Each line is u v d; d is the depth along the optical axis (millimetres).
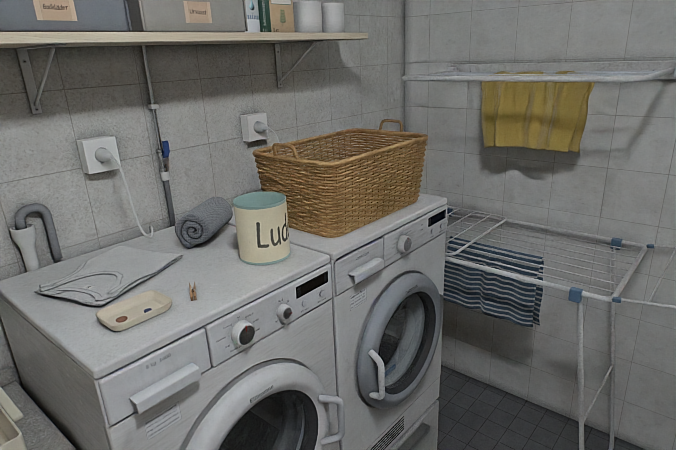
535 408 2347
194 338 948
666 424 1999
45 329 938
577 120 1708
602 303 2026
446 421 2289
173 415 950
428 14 2157
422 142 1542
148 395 867
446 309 2564
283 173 1346
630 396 2062
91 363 824
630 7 1674
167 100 1428
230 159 1642
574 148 1758
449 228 2407
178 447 976
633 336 1983
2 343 1218
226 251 1274
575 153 1926
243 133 1652
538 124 1766
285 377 1112
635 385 2035
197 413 996
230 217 1403
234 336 1010
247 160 1698
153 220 1469
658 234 1818
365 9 2016
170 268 1185
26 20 924
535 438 2169
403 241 1446
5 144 1141
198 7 1186
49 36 940
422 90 2284
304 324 1204
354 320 1370
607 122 1821
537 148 1771
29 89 1152
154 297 1027
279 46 1701
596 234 1962
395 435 1712
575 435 2176
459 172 2282
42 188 1219
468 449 2124
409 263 1545
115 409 847
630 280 1929
